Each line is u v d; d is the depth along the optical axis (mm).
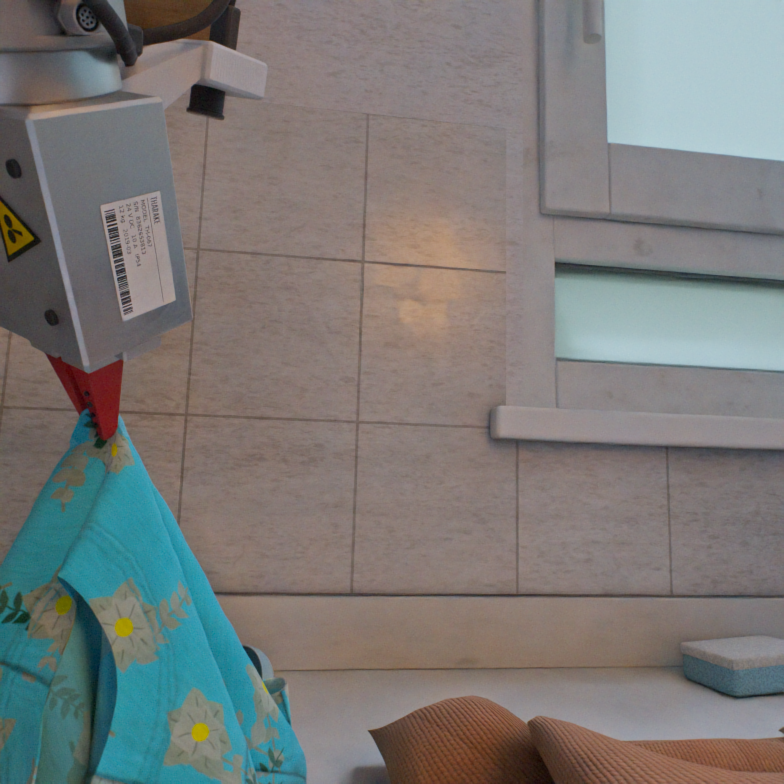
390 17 688
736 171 752
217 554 582
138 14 601
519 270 669
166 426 591
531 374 703
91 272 236
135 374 593
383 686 534
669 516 646
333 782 359
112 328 250
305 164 644
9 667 271
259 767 304
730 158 753
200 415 596
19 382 578
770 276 768
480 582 611
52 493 299
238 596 573
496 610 601
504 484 627
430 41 691
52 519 295
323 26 676
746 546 653
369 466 611
